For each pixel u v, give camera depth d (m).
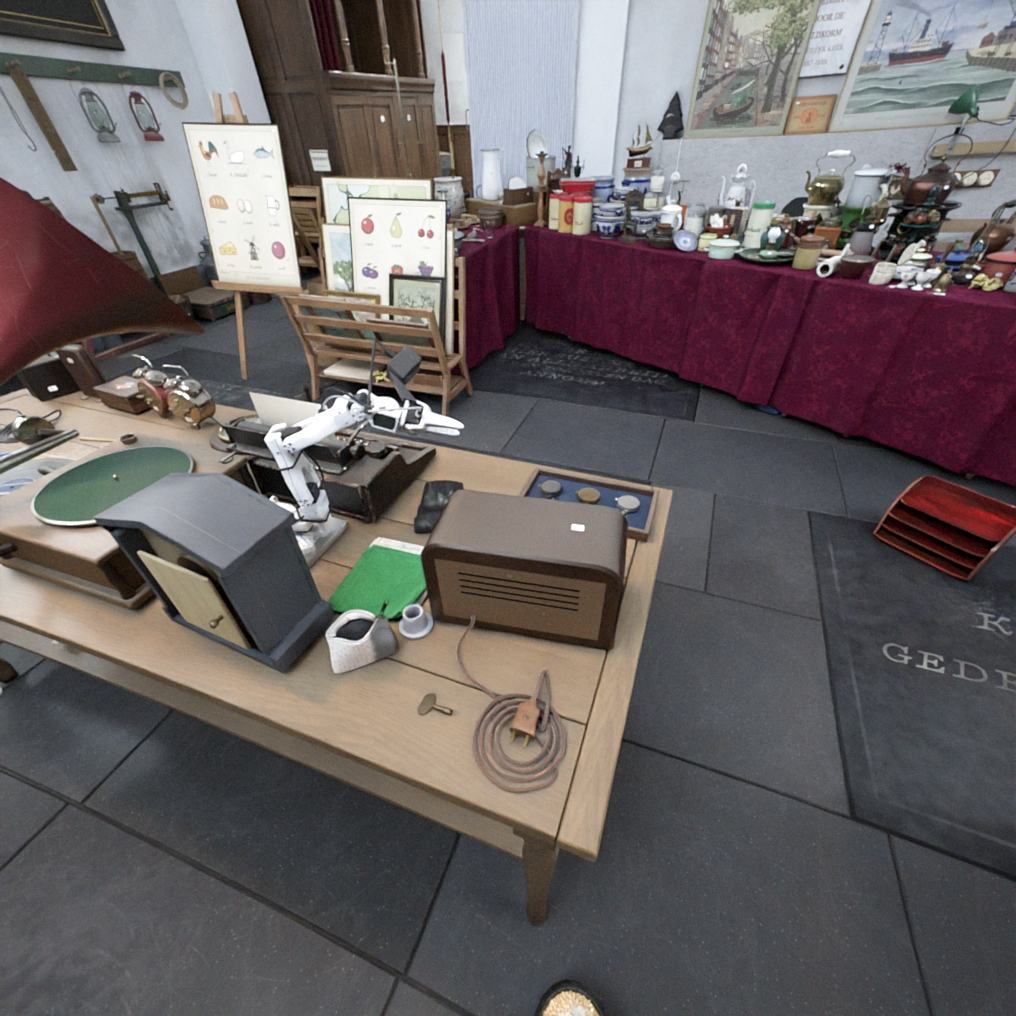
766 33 3.179
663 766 1.371
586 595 0.703
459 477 1.161
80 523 0.836
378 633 0.734
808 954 1.075
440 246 2.676
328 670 0.765
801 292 2.461
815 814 1.274
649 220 3.110
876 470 2.441
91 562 0.787
